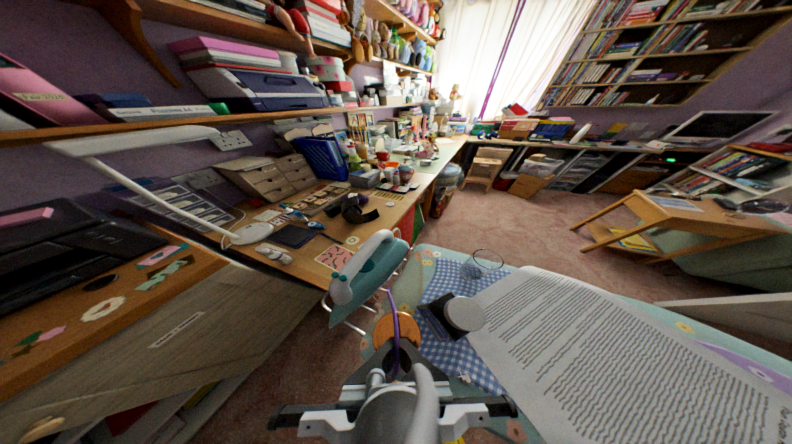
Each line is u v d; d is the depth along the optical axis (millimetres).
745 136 1439
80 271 356
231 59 526
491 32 1567
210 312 476
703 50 1308
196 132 407
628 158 1858
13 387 243
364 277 308
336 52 867
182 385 478
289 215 659
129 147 337
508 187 2167
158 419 494
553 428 193
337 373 778
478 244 1435
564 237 1482
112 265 389
